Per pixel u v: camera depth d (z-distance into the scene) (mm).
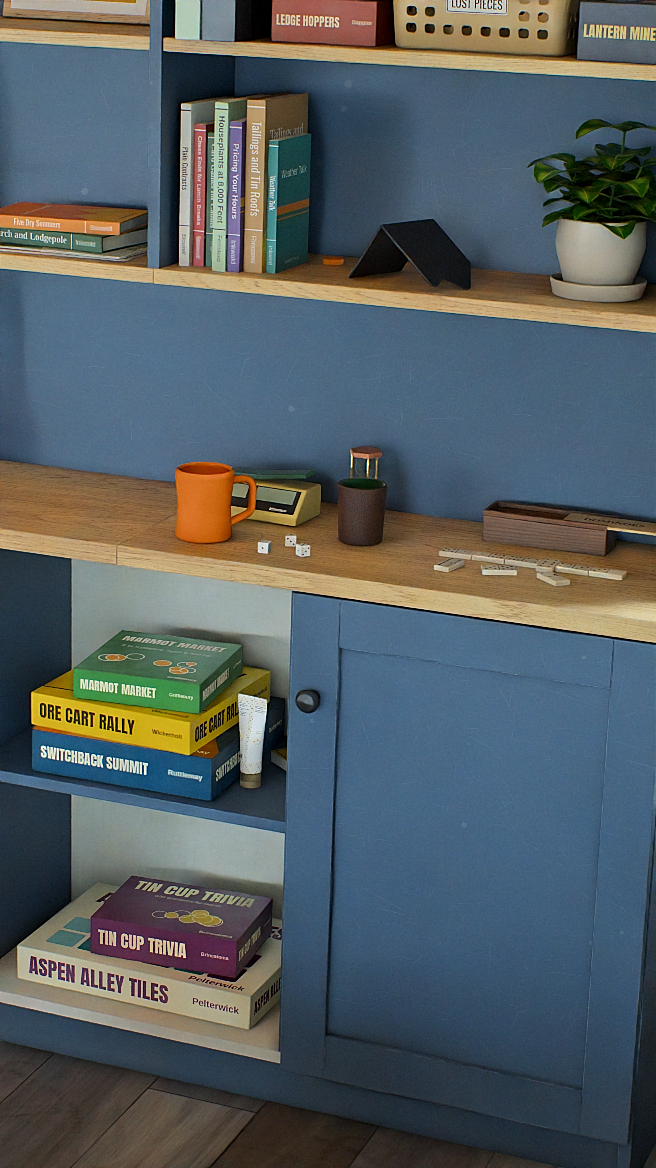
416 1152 3435
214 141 3277
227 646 3616
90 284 3665
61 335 3706
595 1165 3386
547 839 3224
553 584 3215
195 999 3568
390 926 3350
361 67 3412
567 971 3264
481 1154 3436
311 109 3457
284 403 3594
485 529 3421
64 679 3593
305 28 3204
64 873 3935
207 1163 3388
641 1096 3329
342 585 3228
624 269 3176
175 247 3372
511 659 3167
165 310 3628
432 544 3400
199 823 3842
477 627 3173
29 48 3600
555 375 3423
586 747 3168
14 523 3439
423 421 3518
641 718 3119
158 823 3871
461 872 3286
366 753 3293
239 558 3298
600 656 3118
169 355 3646
